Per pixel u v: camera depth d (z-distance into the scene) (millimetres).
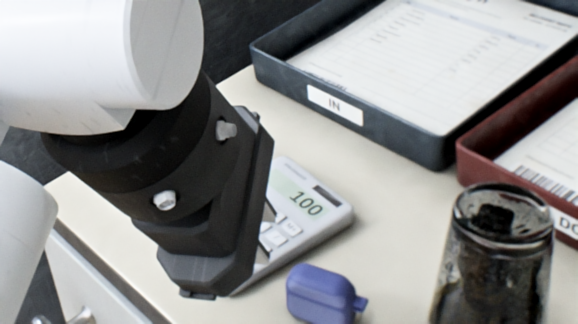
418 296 679
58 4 347
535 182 739
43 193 328
